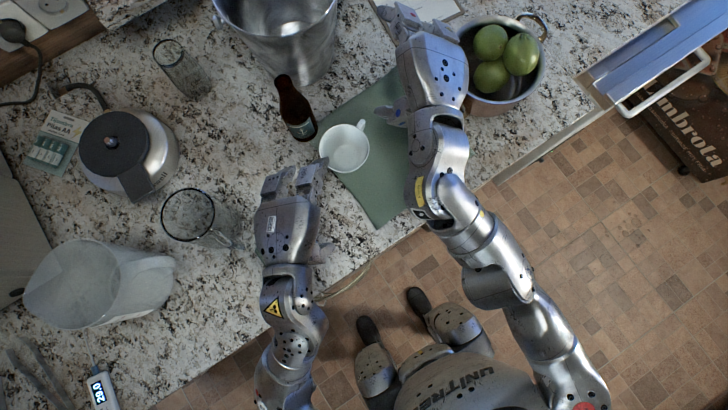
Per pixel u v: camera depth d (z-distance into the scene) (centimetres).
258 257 71.0
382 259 162.3
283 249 46.3
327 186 73.6
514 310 46.7
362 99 76.9
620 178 168.6
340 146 73.9
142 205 73.1
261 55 65.5
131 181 65.9
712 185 167.7
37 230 69.5
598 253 162.2
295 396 53.3
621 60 89.0
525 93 67.5
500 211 166.1
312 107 76.8
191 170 74.4
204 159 74.8
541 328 45.1
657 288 159.2
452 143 39.1
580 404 45.7
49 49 77.7
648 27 83.3
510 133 75.5
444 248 163.1
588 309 157.7
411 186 40.4
